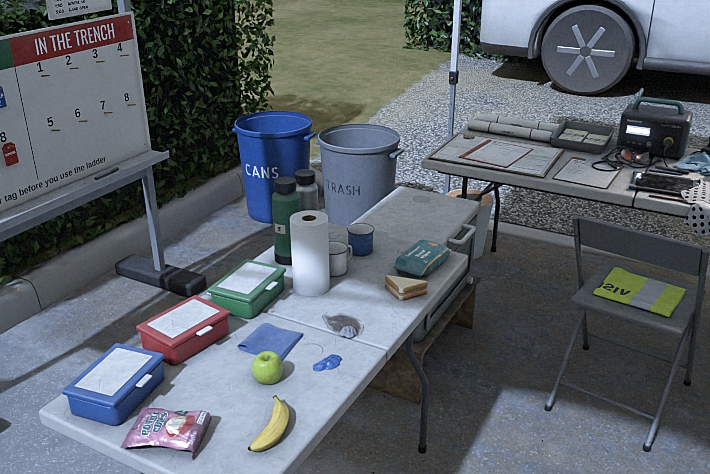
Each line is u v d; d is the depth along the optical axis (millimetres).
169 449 1500
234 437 1533
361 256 2299
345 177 3827
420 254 2196
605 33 5514
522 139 3387
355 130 4142
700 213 2632
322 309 2007
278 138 4002
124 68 3071
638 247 2362
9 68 2576
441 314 2844
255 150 4053
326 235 2020
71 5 2757
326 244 2030
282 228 2188
